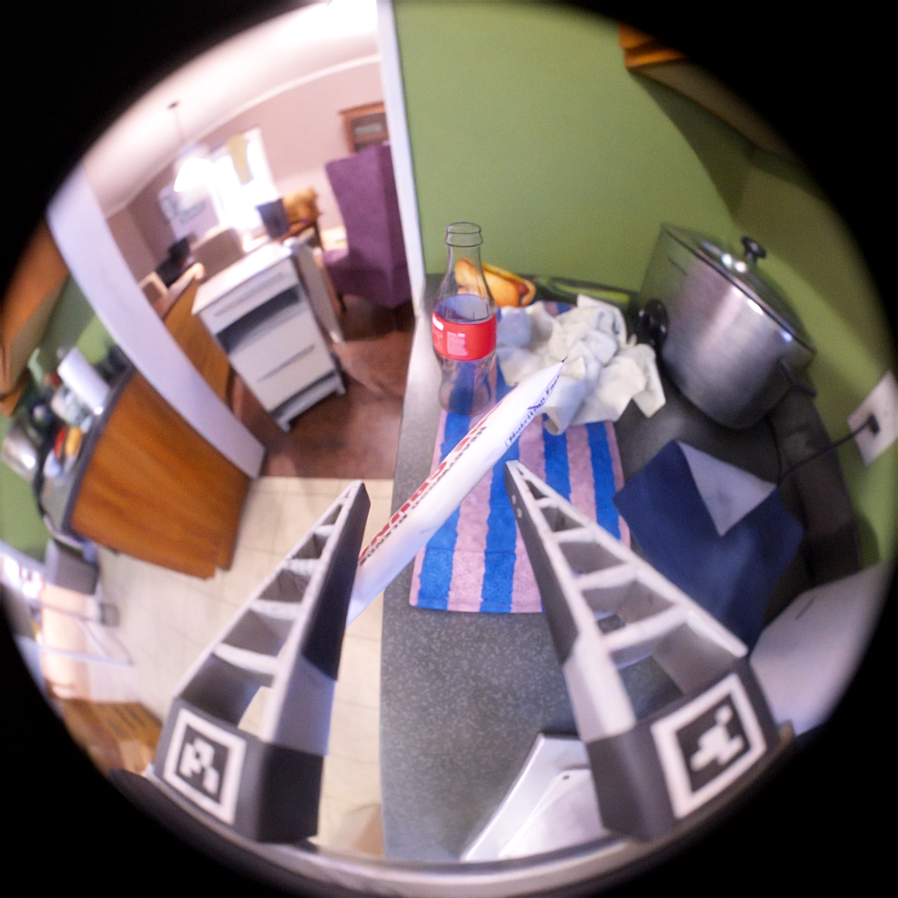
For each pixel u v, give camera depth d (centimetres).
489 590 19.8
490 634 18.4
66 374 26.3
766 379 15.8
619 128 15.6
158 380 65.0
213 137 98.6
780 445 23.1
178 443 81.4
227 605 97.3
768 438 24.1
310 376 129.9
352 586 7.3
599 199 28.9
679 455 24.2
